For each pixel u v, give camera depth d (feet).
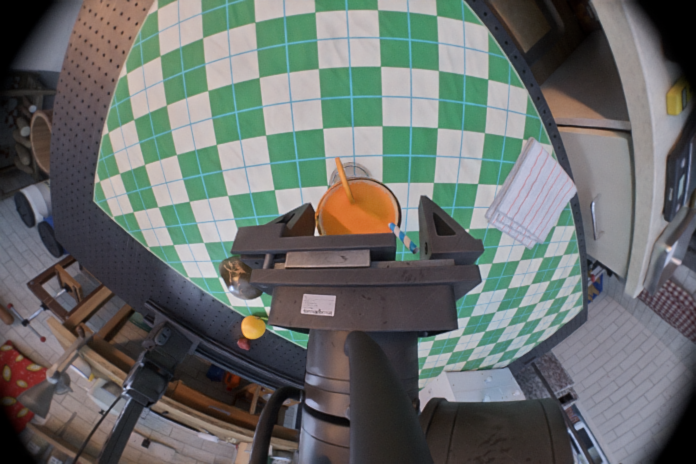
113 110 0.638
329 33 0.595
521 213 0.931
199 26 0.523
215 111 0.727
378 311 0.251
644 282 0.763
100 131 0.678
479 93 0.694
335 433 0.193
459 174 0.886
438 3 0.507
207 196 0.922
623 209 0.740
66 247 1.055
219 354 1.655
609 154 0.648
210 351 1.639
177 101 0.681
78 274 2.823
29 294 1.657
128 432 0.609
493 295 1.294
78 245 1.047
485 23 0.528
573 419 9.061
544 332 1.660
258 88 0.696
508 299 1.329
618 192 0.721
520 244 1.083
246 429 2.459
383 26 0.578
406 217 0.997
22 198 1.600
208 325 1.432
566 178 0.802
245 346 1.429
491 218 0.972
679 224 0.432
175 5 0.445
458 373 1.810
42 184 2.067
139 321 3.370
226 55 0.610
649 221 0.529
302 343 1.500
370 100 0.737
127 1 0.364
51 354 1.601
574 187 0.816
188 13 0.480
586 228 1.247
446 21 0.547
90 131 0.663
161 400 1.911
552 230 1.033
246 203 0.949
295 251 0.312
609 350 2.752
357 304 0.261
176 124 0.734
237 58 0.623
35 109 1.515
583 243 1.091
